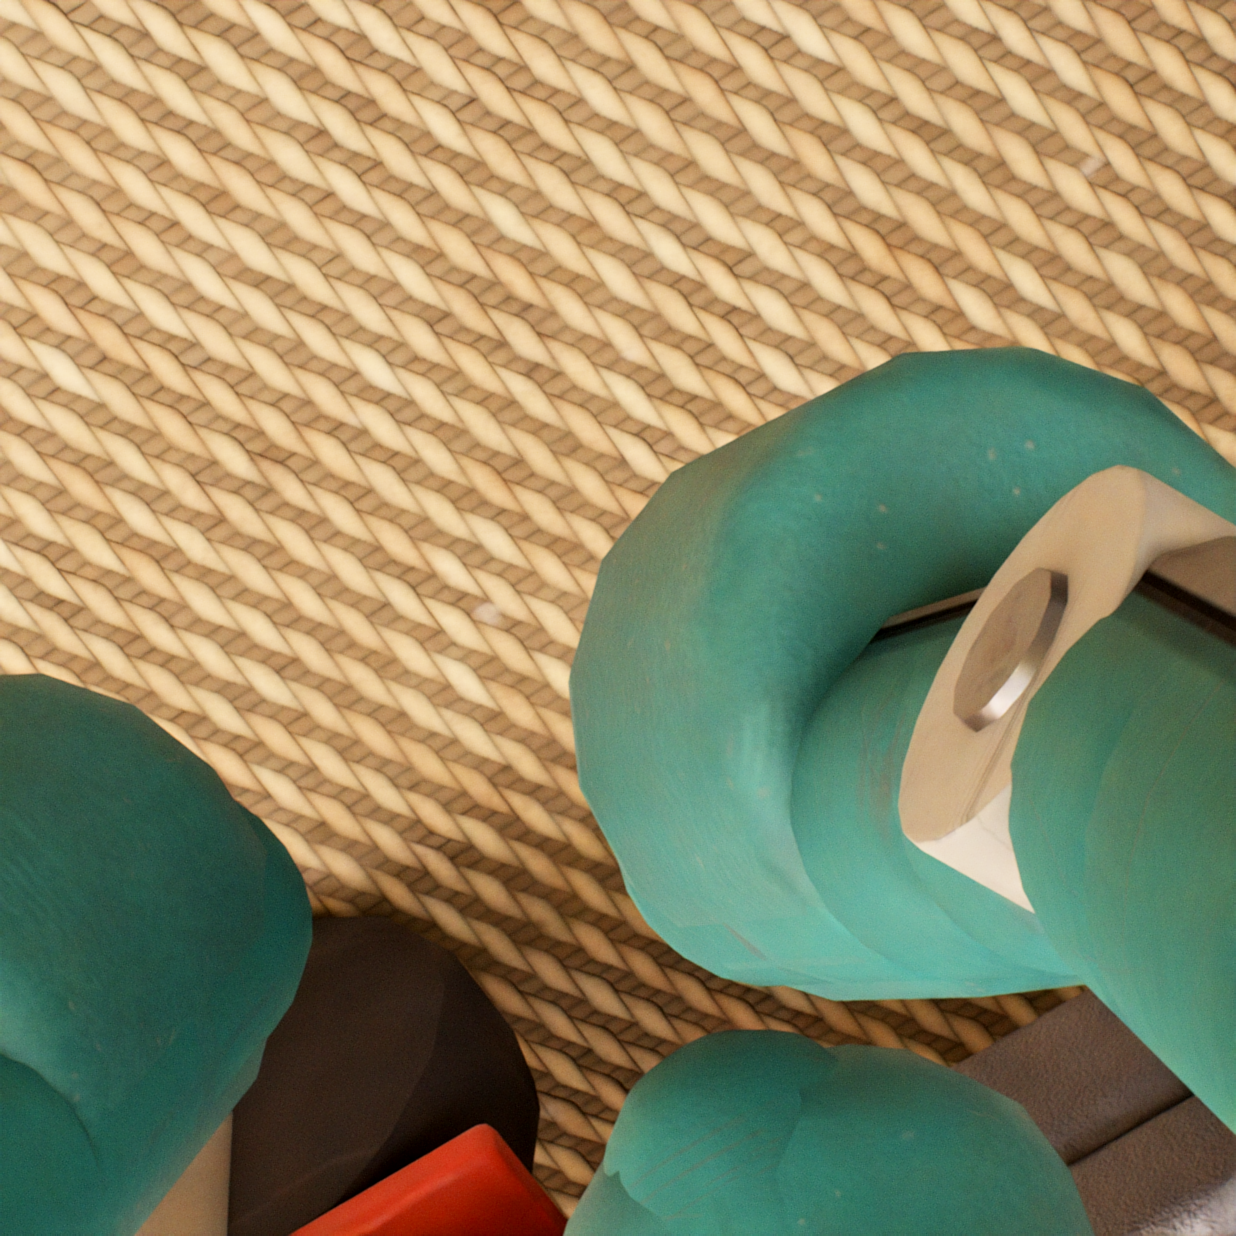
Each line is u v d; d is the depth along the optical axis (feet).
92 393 1.563
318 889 1.674
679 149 1.538
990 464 0.402
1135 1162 1.083
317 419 1.577
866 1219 0.454
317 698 1.633
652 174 1.542
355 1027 1.519
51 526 1.587
